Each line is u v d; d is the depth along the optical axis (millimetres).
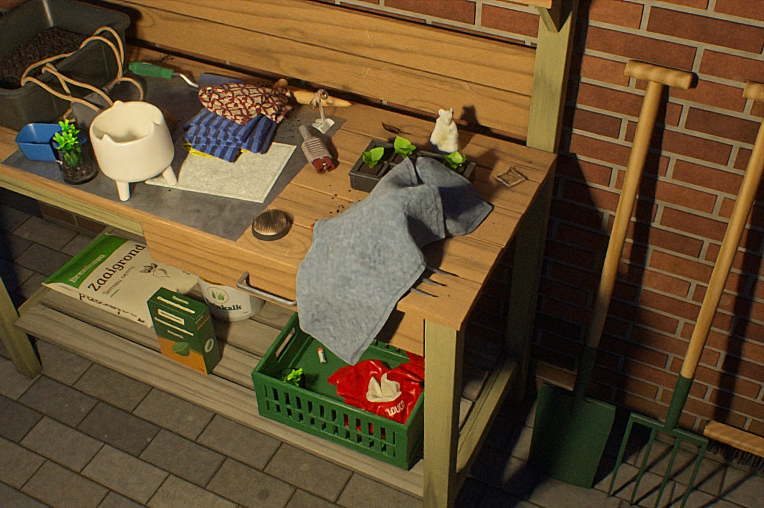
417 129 1892
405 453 1969
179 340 2198
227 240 1642
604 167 1865
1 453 2358
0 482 2293
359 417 1951
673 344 2100
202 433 2392
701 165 1758
